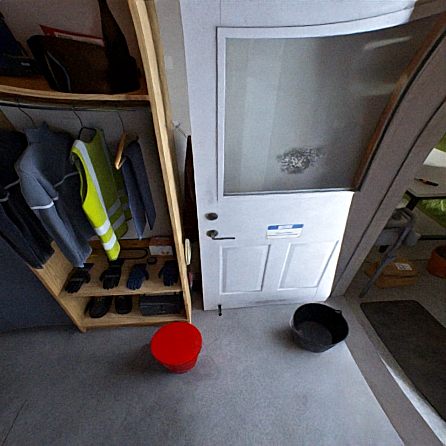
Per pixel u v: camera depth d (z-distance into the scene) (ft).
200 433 4.768
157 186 5.221
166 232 6.117
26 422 5.065
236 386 5.283
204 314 6.611
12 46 3.073
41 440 4.896
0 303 5.284
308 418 4.956
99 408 5.055
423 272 7.938
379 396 5.281
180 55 3.756
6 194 3.620
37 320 5.848
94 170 3.684
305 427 4.873
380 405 5.199
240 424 4.850
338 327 5.969
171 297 6.038
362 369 5.606
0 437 5.012
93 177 3.639
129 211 5.211
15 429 5.036
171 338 5.164
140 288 5.285
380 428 4.992
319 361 5.710
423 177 7.757
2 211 3.524
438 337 6.269
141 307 5.926
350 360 5.750
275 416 4.945
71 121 4.257
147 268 5.737
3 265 4.555
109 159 4.295
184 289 5.263
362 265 8.133
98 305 6.102
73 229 4.129
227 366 5.587
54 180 3.893
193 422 4.862
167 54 3.739
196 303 6.876
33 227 4.119
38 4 3.484
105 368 5.542
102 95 2.722
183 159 4.857
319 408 5.068
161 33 3.597
